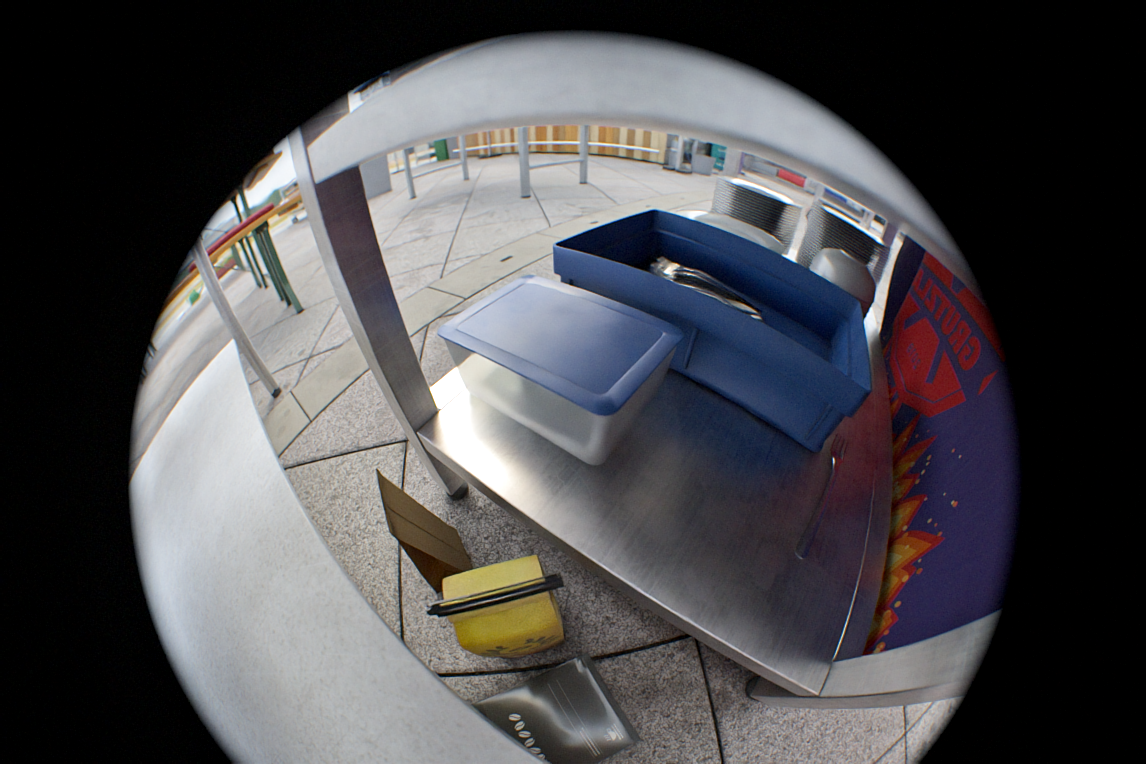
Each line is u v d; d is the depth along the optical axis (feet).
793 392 1.029
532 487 1.056
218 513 0.793
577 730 1.083
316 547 0.766
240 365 1.290
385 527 1.604
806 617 0.826
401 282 3.011
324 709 0.539
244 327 3.153
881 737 0.889
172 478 0.867
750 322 0.940
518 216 4.067
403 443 1.882
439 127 0.199
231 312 1.346
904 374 1.286
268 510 0.815
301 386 2.203
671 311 1.107
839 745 0.947
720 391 1.244
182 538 0.712
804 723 1.066
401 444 1.873
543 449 1.128
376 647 0.648
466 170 6.466
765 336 0.939
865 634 0.766
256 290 4.125
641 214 1.506
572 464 1.099
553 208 4.283
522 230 3.662
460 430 1.169
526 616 0.842
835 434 1.194
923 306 1.052
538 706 1.127
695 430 1.176
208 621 0.576
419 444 1.244
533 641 0.916
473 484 1.152
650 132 7.706
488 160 10.019
